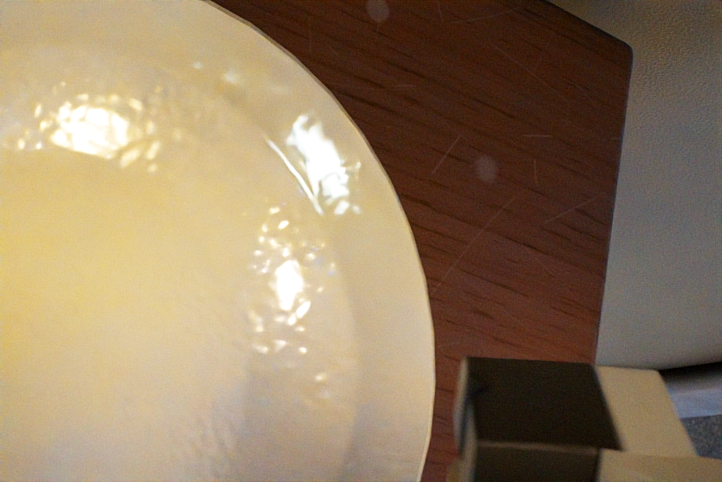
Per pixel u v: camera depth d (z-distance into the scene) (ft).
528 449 0.293
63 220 0.898
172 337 0.927
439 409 1.059
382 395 0.941
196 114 0.930
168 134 0.930
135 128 0.921
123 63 0.899
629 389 0.323
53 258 0.890
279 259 0.961
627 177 1.661
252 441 0.941
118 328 0.907
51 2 0.843
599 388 0.325
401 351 0.942
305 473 0.931
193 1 0.881
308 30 1.052
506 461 0.295
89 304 0.898
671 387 2.400
